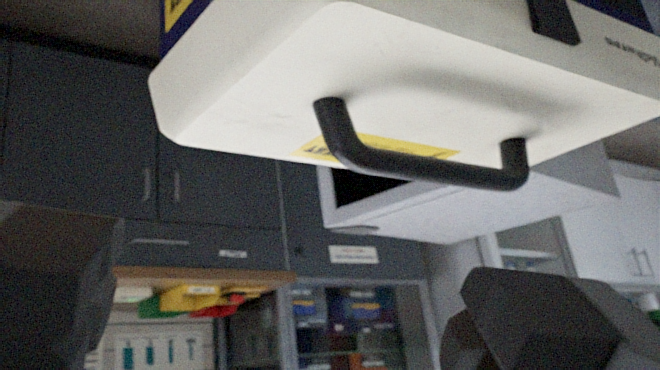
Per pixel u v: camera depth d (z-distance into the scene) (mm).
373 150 403
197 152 1913
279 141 468
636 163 3631
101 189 1693
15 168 1592
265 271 1836
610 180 1417
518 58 377
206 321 2297
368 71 376
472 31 349
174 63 426
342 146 395
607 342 57
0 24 1815
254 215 1926
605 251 2965
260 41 344
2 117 1649
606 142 3241
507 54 371
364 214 1353
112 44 1966
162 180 1805
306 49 345
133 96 1875
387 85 396
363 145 400
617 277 2925
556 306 62
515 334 59
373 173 408
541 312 60
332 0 305
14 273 50
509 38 364
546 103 444
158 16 1845
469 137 494
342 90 397
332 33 332
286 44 339
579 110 462
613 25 436
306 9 314
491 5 358
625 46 436
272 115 423
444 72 386
